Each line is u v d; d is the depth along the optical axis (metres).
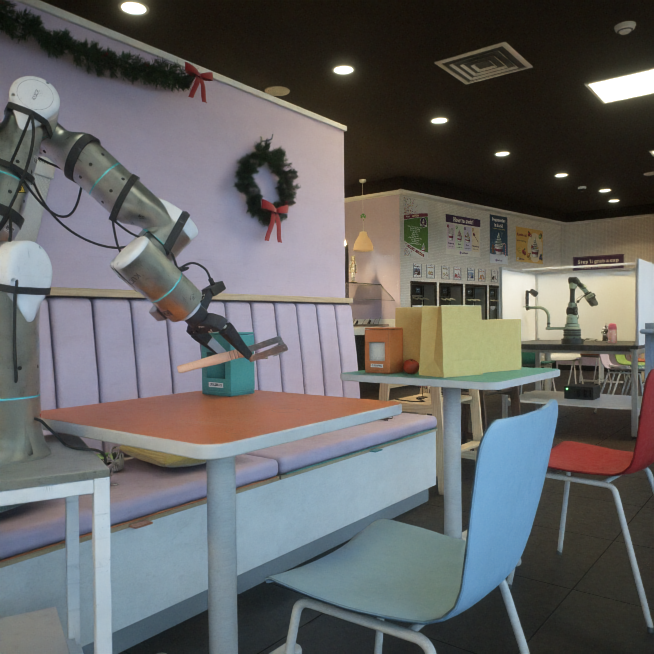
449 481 2.529
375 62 4.719
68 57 2.279
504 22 4.102
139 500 1.800
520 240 10.879
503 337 2.518
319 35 4.262
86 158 1.405
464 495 3.383
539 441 1.146
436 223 9.288
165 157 2.624
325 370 3.315
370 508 2.780
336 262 3.581
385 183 8.643
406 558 1.350
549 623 1.959
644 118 6.121
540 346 5.264
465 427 4.459
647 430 1.961
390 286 8.836
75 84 2.301
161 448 1.149
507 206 10.269
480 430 3.770
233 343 1.480
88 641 1.688
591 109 5.839
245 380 1.812
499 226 10.429
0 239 1.255
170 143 2.645
